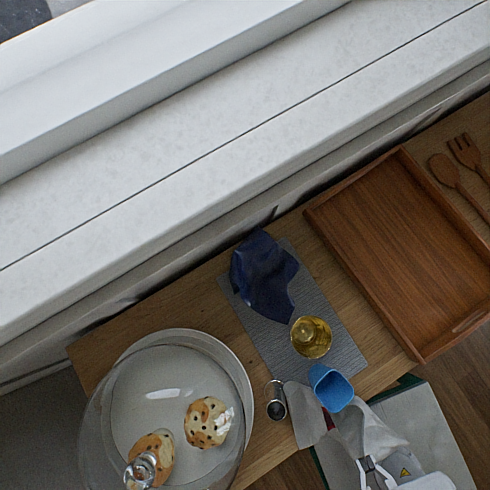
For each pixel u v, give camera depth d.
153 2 0.239
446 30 0.266
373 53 0.261
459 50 0.262
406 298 0.618
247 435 0.470
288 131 0.245
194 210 0.231
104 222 0.228
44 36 0.232
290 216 0.660
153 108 0.249
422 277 0.627
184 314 0.616
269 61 0.259
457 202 0.670
